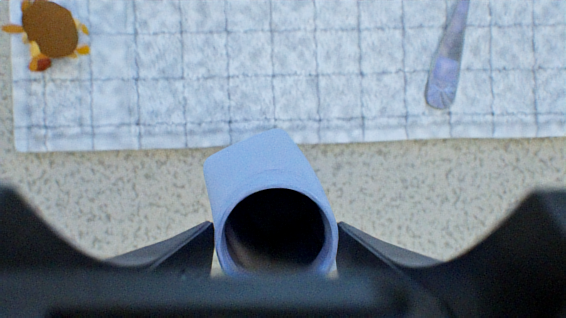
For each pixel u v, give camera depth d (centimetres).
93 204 29.4
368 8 30.0
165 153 29.7
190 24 29.4
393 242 30.4
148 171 29.6
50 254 5.0
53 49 27.9
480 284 5.4
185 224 29.7
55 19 27.9
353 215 30.3
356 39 30.0
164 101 29.3
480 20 30.3
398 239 30.4
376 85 30.0
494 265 5.1
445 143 30.6
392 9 30.0
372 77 30.0
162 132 29.3
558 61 30.6
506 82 30.5
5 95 29.2
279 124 29.6
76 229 29.3
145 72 29.2
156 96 29.3
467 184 30.7
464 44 30.3
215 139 29.4
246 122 29.5
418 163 30.5
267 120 29.6
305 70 29.8
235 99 29.5
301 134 29.7
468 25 30.3
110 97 29.1
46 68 28.2
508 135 30.4
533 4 30.5
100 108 29.1
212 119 29.4
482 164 30.7
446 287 6.4
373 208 30.3
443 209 30.6
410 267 7.9
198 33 29.4
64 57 29.0
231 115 29.5
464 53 30.3
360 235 12.2
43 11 27.9
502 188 30.8
